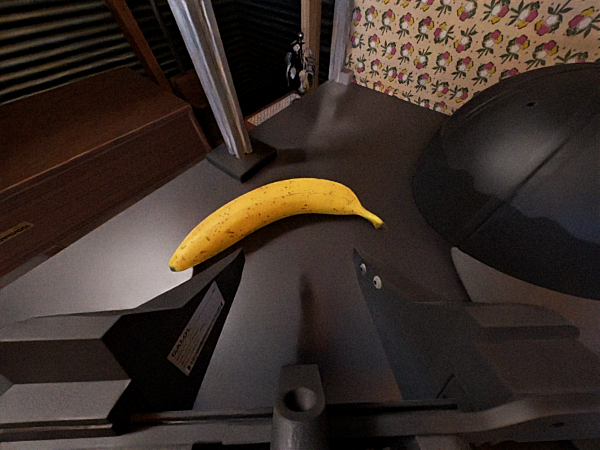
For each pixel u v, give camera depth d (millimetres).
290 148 248
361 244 178
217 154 223
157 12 748
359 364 131
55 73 776
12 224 457
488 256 146
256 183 216
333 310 149
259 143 234
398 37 267
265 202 162
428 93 288
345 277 162
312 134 263
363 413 52
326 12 847
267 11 1013
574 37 189
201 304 79
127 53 893
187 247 146
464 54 240
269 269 165
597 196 101
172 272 163
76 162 479
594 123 104
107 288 156
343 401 121
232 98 173
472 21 220
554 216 112
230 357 133
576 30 186
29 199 456
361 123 278
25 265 519
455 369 54
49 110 578
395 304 82
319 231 185
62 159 468
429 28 243
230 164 214
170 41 821
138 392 53
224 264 100
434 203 173
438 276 163
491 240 140
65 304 149
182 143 653
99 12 777
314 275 163
